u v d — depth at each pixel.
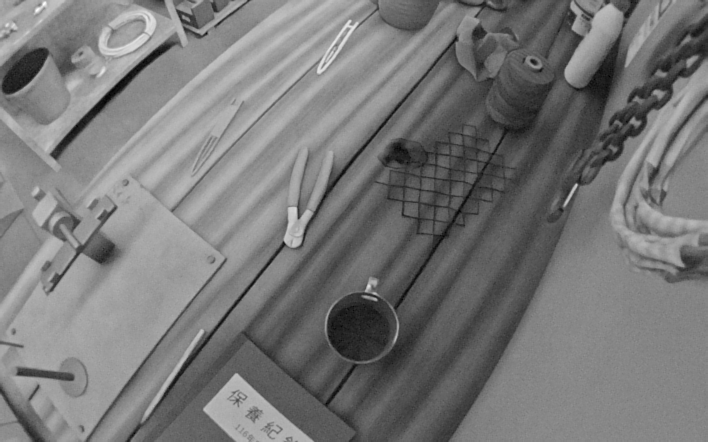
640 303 0.222
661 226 0.116
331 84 0.647
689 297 0.166
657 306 0.197
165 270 0.503
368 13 0.729
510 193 0.560
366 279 0.508
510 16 0.740
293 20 0.721
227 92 0.642
